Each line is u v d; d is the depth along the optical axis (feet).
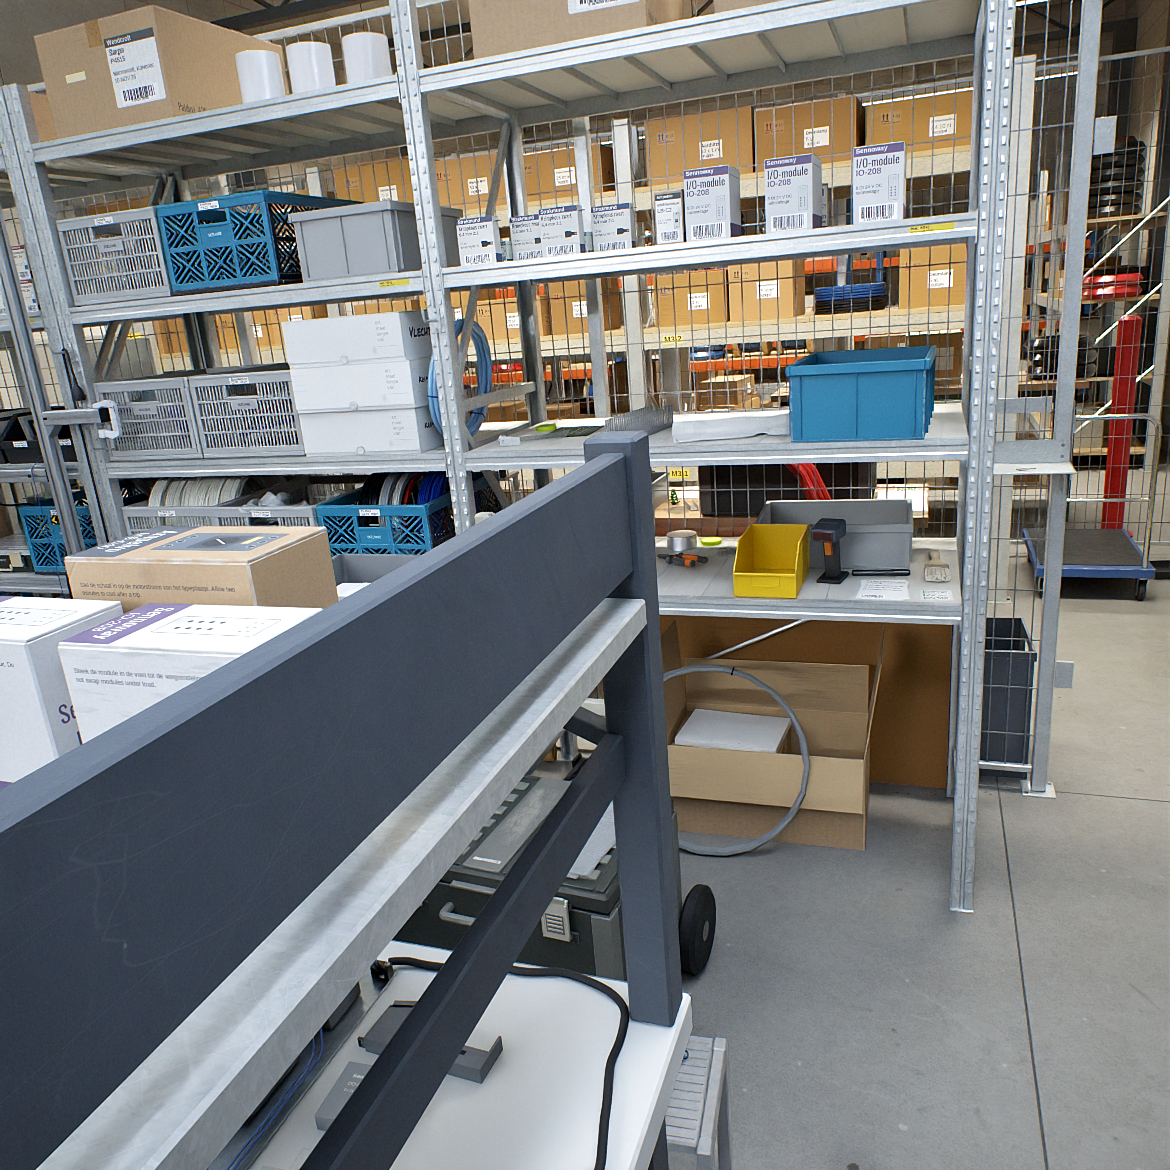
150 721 0.895
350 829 1.175
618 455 2.177
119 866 0.835
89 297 8.767
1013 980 6.810
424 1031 1.494
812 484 9.252
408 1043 1.468
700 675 9.595
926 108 13.030
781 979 7.018
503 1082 2.563
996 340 6.255
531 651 1.705
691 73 7.854
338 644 1.140
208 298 8.253
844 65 7.698
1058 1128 5.619
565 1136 2.380
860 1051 6.304
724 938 7.515
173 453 8.996
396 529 8.415
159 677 1.278
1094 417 13.318
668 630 9.186
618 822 2.536
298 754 1.072
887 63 7.592
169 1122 0.889
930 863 8.237
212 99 8.291
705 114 14.100
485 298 16.866
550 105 8.581
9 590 10.258
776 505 8.925
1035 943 7.160
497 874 5.982
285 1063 1.022
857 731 9.200
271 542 1.523
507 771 1.555
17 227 17.299
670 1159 5.639
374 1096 1.373
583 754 10.767
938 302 13.811
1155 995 6.559
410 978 2.997
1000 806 9.027
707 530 10.598
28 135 8.373
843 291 14.026
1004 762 9.252
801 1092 6.025
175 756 0.895
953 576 7.546
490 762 1.540
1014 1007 6.562
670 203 6.860
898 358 7.662
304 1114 2.516
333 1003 1.104
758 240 6.572
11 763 1.446
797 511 8.882
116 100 8.056
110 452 9.259
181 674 1.263
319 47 7.526
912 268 13.777
